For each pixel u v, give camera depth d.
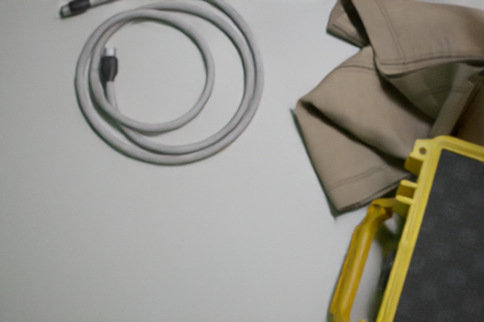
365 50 0.758
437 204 0.666
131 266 0.711
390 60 0.754
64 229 0.719
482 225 0.662
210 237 0.720
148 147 0.737
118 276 0.708
